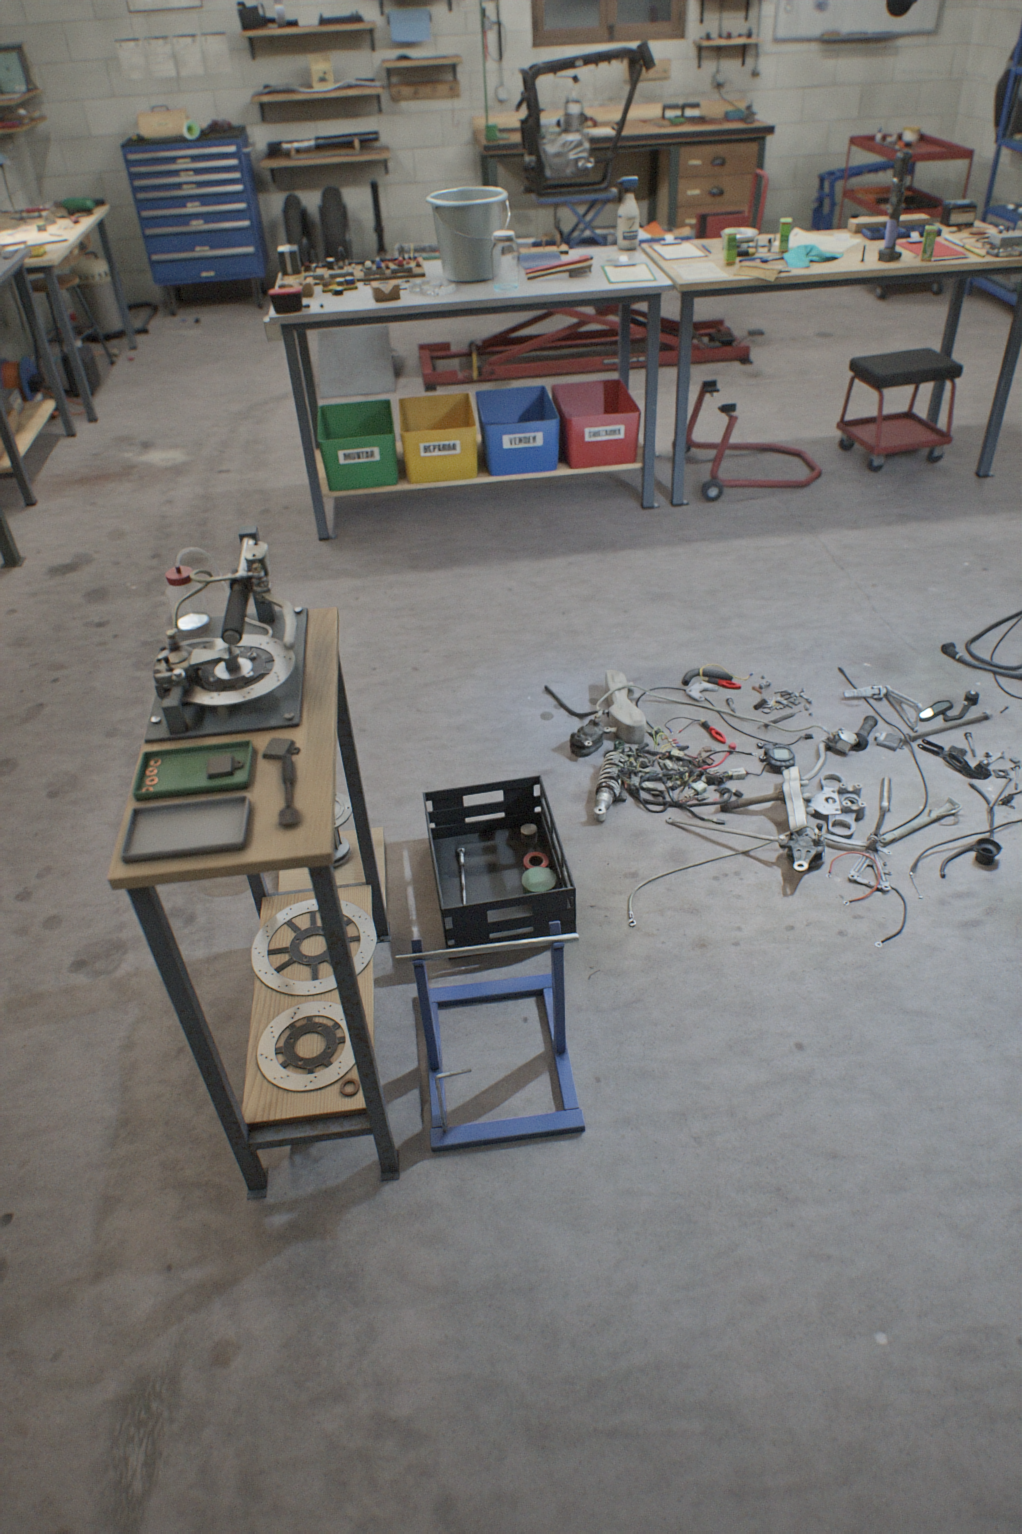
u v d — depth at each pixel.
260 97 6.046
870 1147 1.923
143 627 3.543
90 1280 1.791
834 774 2.739
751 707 3.024
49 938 2.430
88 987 2.309
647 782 2.779
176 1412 1.620
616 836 2.619
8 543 3.899
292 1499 1.520
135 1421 1.611
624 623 3.421
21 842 2.701
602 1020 2.178
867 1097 2.006
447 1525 1.487
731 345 5.445
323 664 1.741
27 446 4.481
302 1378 1.652
